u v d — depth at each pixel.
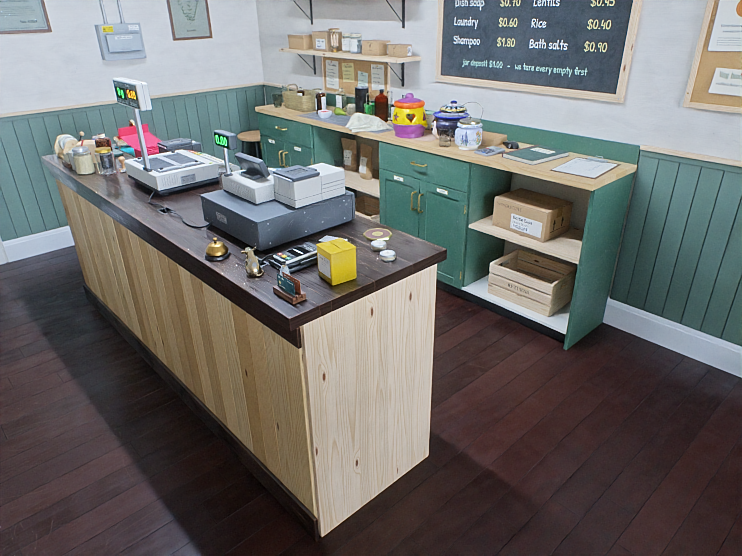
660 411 2.457
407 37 3.531
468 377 2.696
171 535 1.924
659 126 2.587
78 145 2.843
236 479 2.144
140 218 2.144
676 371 2.715
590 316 2.967
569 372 2.720
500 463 2.198
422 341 1.932
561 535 1.902
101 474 2.177
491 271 3.157
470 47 3.194
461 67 3.285
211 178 2.498
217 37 4.484
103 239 2.745
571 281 3.050
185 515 1.998
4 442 2.343
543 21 2.822
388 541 1.890
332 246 1.617
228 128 4.806
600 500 2.031
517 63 3.006
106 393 2.626
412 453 2.145
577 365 2.770
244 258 1.799
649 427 2.368
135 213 2.195
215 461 2.229
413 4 3.411
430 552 1.851
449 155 3.010
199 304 2.027
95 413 2.500
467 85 3.310
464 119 2.997
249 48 4.704
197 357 2.250
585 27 2.677
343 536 1.910
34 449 2.304
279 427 1.844
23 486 2.129
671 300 2.804
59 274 3.782
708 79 2.368
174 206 2.263
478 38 3.135
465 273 3.259
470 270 3.285
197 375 2.326
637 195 2.758
